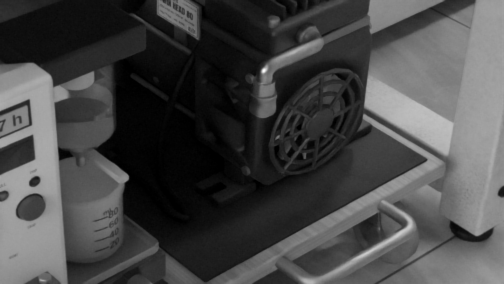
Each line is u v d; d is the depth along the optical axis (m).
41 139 0.806
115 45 0.826
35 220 0.842
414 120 1.267
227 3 1.049
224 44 1.068
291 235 1.096
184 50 1.135
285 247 1.083
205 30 1.080
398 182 1.159
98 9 0.848
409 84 1.482
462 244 1.261
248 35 1.040
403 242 1.193
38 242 0.855
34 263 0.863
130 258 0.936
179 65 1.147
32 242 0.851
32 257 0.859
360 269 1.227
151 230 1.091
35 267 0.866
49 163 0.822
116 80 1.214
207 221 1.103
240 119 1.082
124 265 0.935
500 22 1.098
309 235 1.097
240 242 1.082
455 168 1.219
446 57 1.531
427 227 1.280
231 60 1.063
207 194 1.131
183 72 1.111
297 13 1.039
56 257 0.875
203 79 1.102
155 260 0.954
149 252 0.947
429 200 1.314
